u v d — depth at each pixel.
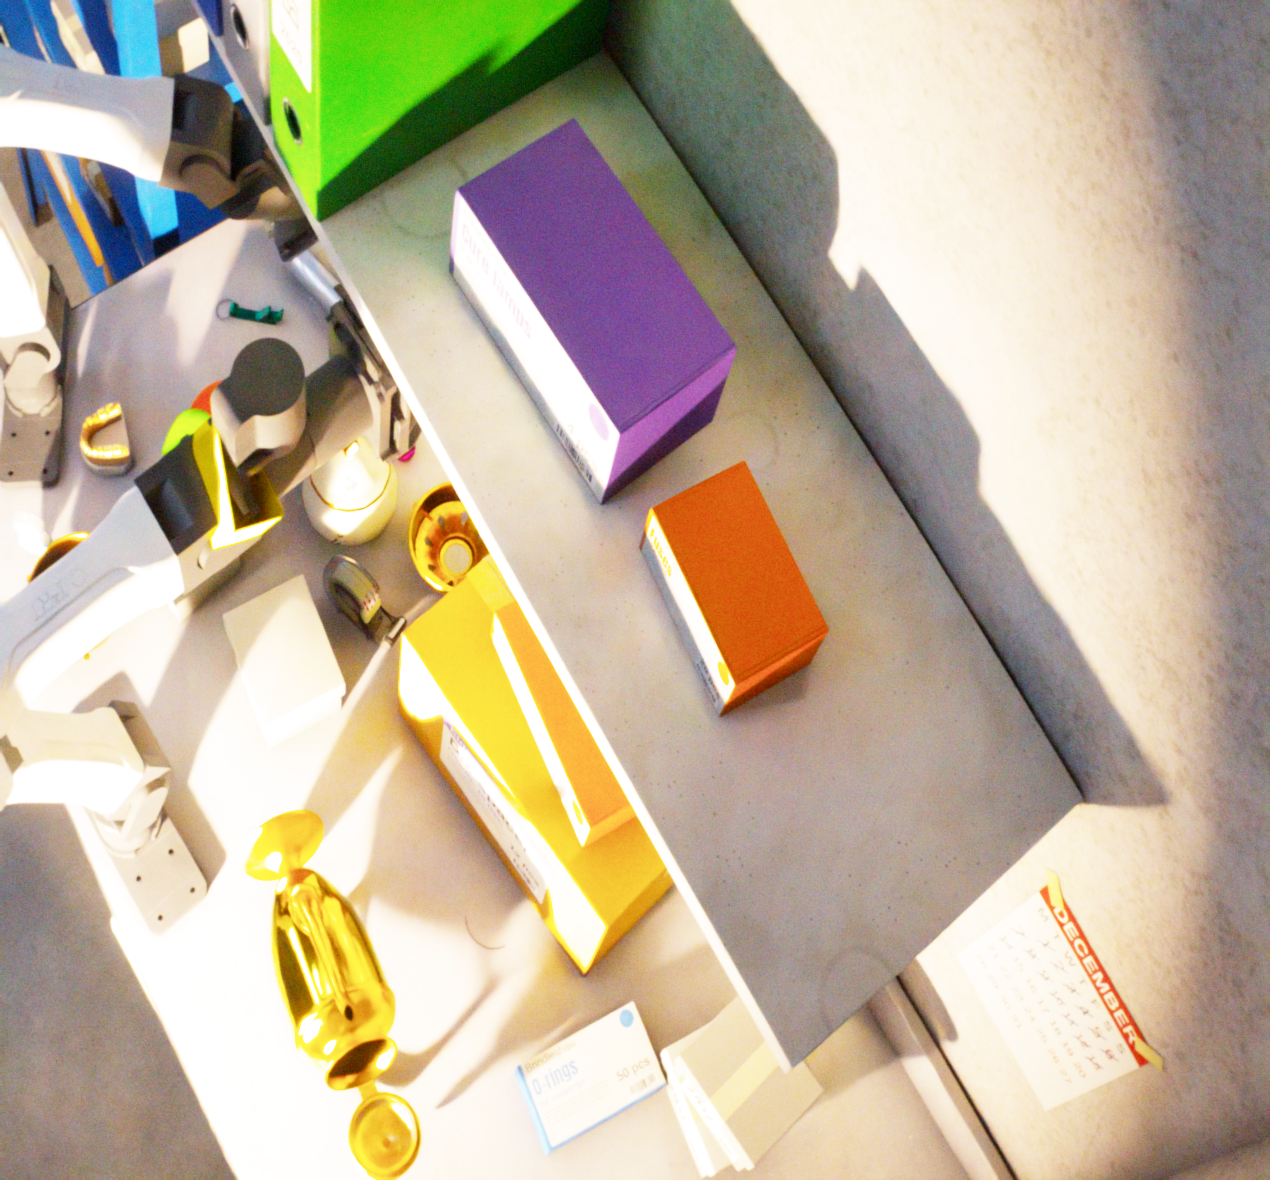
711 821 1.009
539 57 1.174
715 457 1.111
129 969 2.237
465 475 1.067
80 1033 2.186
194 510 1.092
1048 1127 1.316
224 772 1.466
